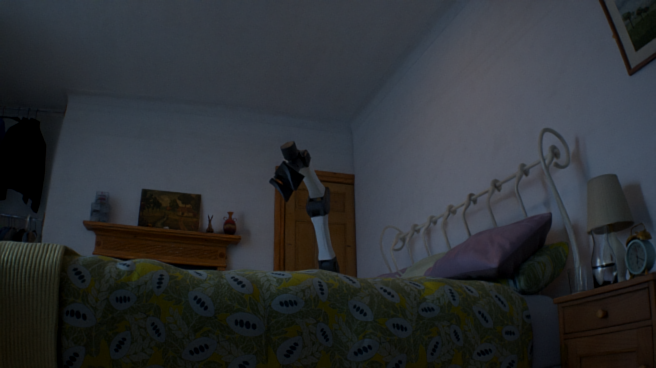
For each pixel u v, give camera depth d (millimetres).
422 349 1200
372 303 1225
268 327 1106
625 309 1076
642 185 1427
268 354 1082
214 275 1171
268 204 3978
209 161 3923
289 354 1092
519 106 2187
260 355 1069
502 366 1263
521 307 1406
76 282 986
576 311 1264
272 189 4037
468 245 1746
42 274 942
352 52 3378
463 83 2706
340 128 4465
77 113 3628
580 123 1772
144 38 3065
